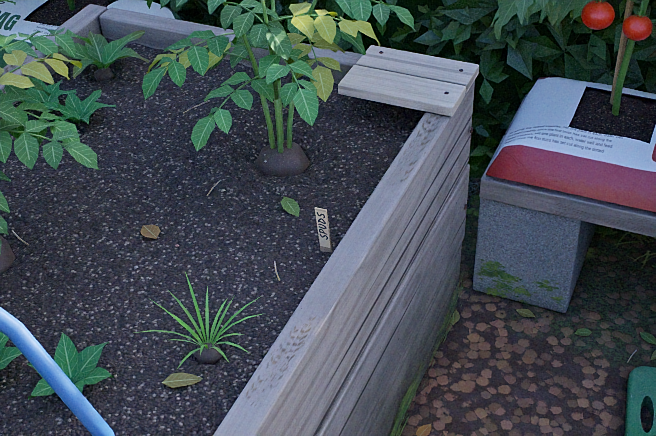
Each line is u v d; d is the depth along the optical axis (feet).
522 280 6.680
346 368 4.601
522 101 7.001
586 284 6.947
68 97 5.702
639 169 5.905
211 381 4.073
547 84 6.659
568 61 7.210
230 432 3.684
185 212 4.981
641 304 6.777
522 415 6.038
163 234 4.861
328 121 5.621
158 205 5.045
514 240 6.508
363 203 5.012
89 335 4.321
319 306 4.205
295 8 4.711
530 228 6.399
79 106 5.664
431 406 6.110
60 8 7.648
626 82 7.101
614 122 6.227
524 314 6.714
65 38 4.642
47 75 4.325
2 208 4.179
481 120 7.774
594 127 6.192
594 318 6.681
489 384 6.240
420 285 5.567
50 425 3.899
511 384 6.236
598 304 6.786
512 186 6.222
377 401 5.260
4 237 4.973
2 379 4.120
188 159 5.368
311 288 4.297
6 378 4.124
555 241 6.380
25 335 3.005
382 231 4.635
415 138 5.189
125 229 4.872
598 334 6.562
